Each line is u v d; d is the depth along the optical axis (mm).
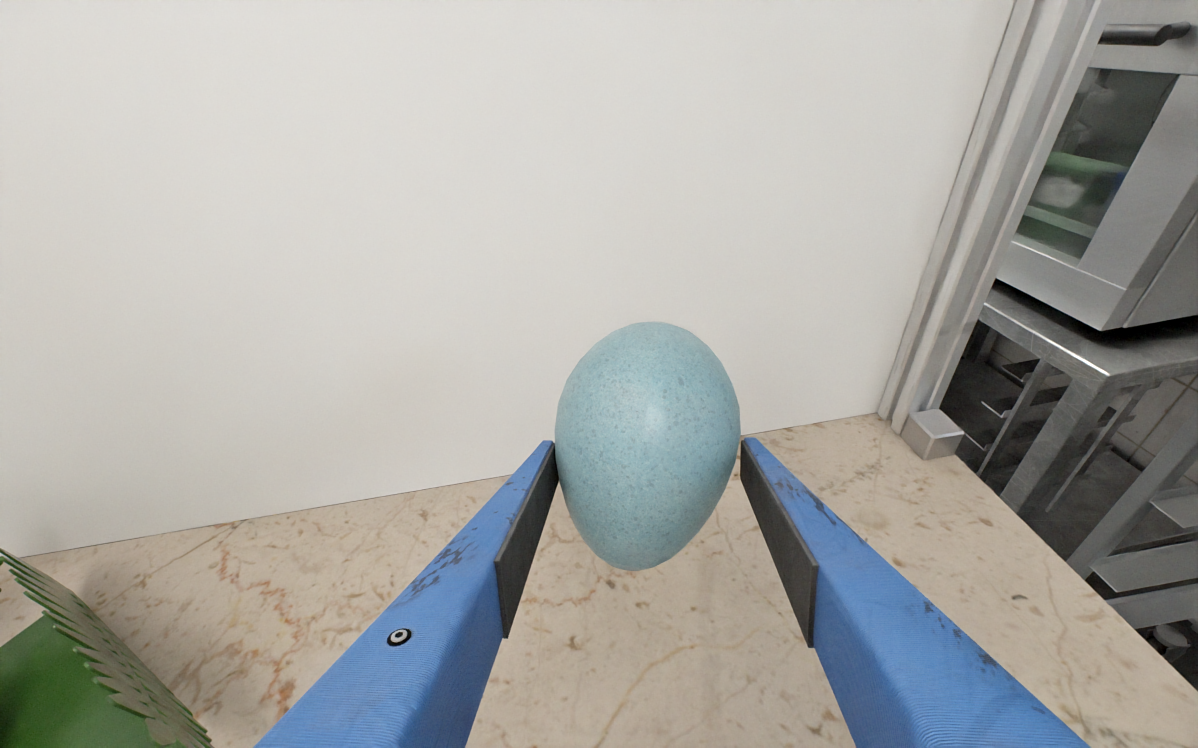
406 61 241
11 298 281
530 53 246
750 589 320
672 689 278
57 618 261
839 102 279
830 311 365
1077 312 760
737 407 146
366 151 262
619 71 256
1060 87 263
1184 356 714
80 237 267
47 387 316
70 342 301
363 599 341
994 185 290
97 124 239
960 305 349
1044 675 266
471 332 334
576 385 145
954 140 301
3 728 295
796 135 287
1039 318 823
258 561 376
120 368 315
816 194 310
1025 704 59
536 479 134
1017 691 61
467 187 279
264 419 353
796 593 100
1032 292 825
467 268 307
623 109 266
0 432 331
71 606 313
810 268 341
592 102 262
